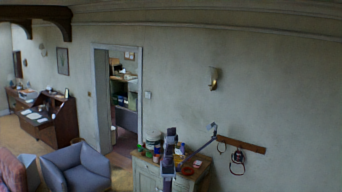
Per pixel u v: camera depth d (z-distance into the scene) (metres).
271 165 2.308
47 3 2.907
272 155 2.279
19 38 4.954
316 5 1.673
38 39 4.385
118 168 3.732
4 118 5.265
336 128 1.861
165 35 2.664
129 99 6.157
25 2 2.582
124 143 4.575
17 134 4.535
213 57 2.402
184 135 2.857
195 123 2.724
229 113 2.451
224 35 2.277
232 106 2.413
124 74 6.284
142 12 2.767
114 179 3.440
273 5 1.907
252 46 2.147
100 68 3.616
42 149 4.077
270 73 2.112
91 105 3.795
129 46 2.988
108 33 3.177
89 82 3.679
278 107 2.141
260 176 2.407
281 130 2.172
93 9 3.202
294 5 1.798
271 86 2.135
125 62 6.661
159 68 2.826
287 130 2.137
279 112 2.146
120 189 3.223
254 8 2.029
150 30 2.765
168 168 2.219
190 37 2.493
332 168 1.943
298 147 2.106
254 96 2.254
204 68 2.491
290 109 2.078
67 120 3.935
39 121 3.575
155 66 2.852
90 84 3.676
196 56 2.510
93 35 3.366
